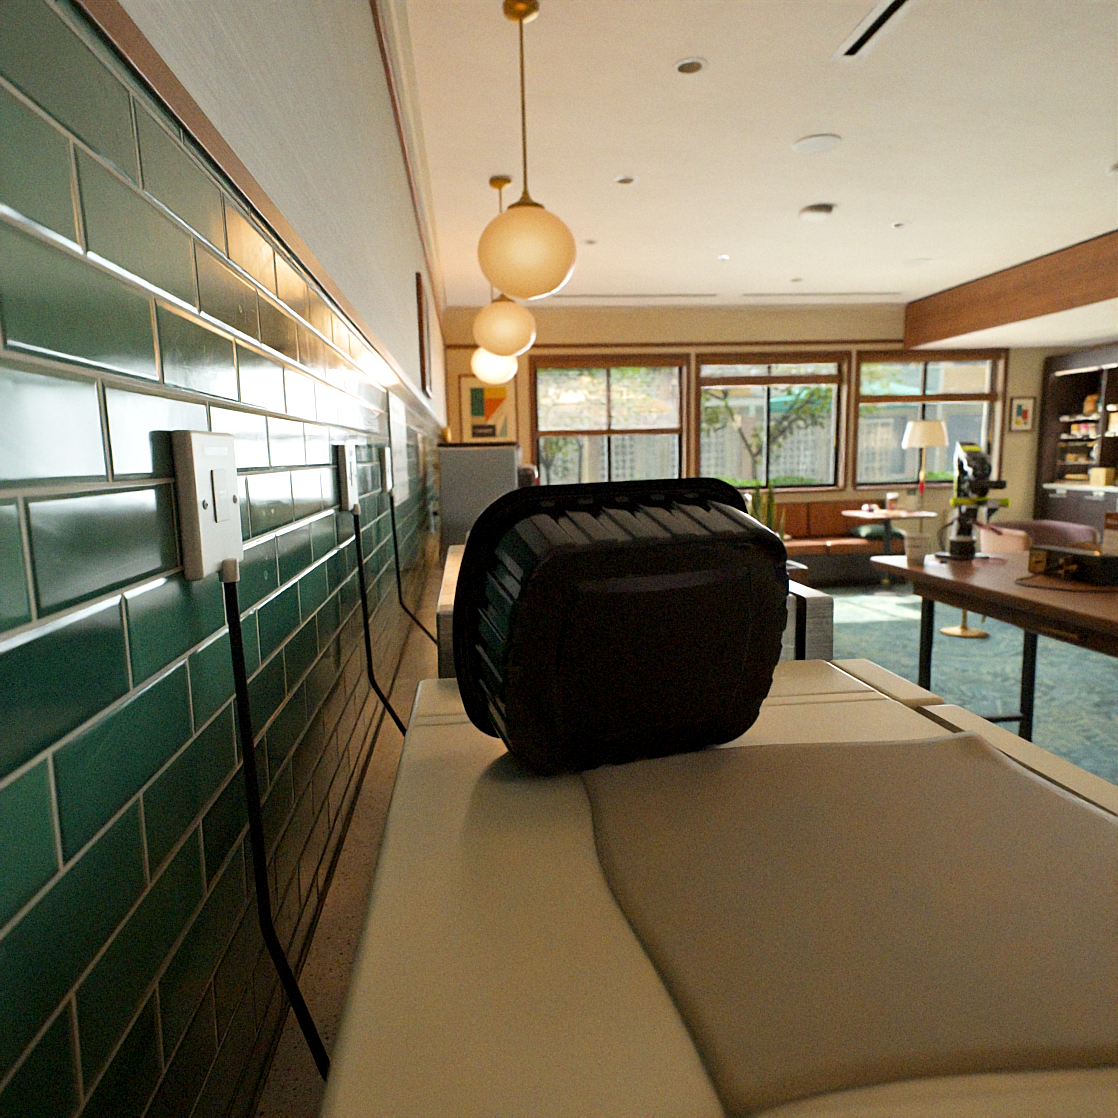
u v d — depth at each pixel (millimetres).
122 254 395
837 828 366
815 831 364
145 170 430
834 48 2853
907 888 317
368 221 1568
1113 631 2057
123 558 381
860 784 413
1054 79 3175
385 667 1460
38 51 328
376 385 1492
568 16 2593
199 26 570
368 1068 232
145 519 408
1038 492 8266
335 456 995
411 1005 257
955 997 255
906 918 297
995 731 494
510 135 3522
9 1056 283
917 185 4368
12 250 300
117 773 367
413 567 2258
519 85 3056
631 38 2737
